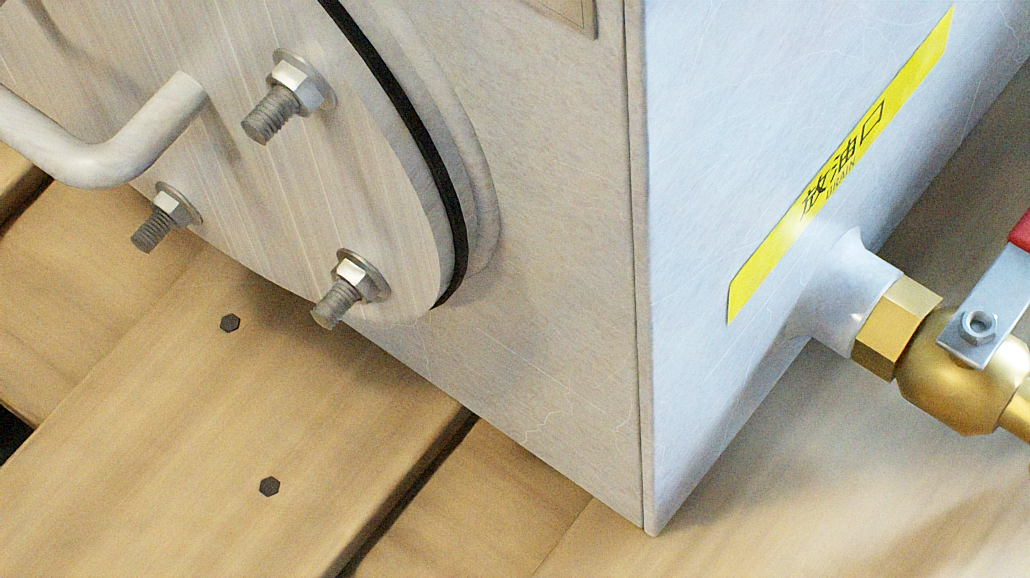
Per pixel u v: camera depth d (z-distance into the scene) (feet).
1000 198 2.187
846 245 1.988
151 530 2.090
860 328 1.967
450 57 1.437
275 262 1.927
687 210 1.499
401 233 1.608
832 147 1.755
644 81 1.271
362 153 1.522
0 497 2.121
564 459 2.029
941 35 1.855
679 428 1.861
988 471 2.045
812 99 1.616
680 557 2.030
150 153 1.637
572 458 2.008
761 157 1.586
